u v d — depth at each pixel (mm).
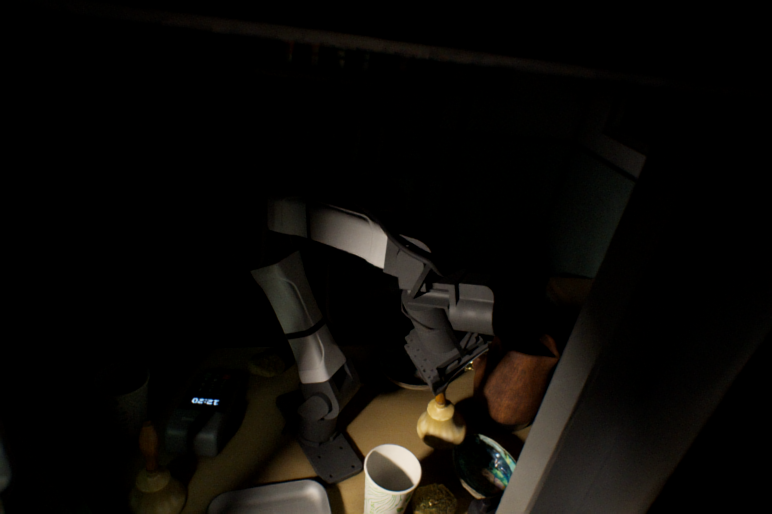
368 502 713
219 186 2191
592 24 138
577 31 138
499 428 936
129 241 2098
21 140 1870
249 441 838
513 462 839
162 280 2259
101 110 2137
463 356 692
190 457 796
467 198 2731
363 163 2212
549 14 134
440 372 697
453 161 2206
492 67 2393
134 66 2078
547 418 465
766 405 271
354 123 2114
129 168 2043
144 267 2211
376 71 2137
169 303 2327
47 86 2049
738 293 304
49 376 891
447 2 128
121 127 1921
